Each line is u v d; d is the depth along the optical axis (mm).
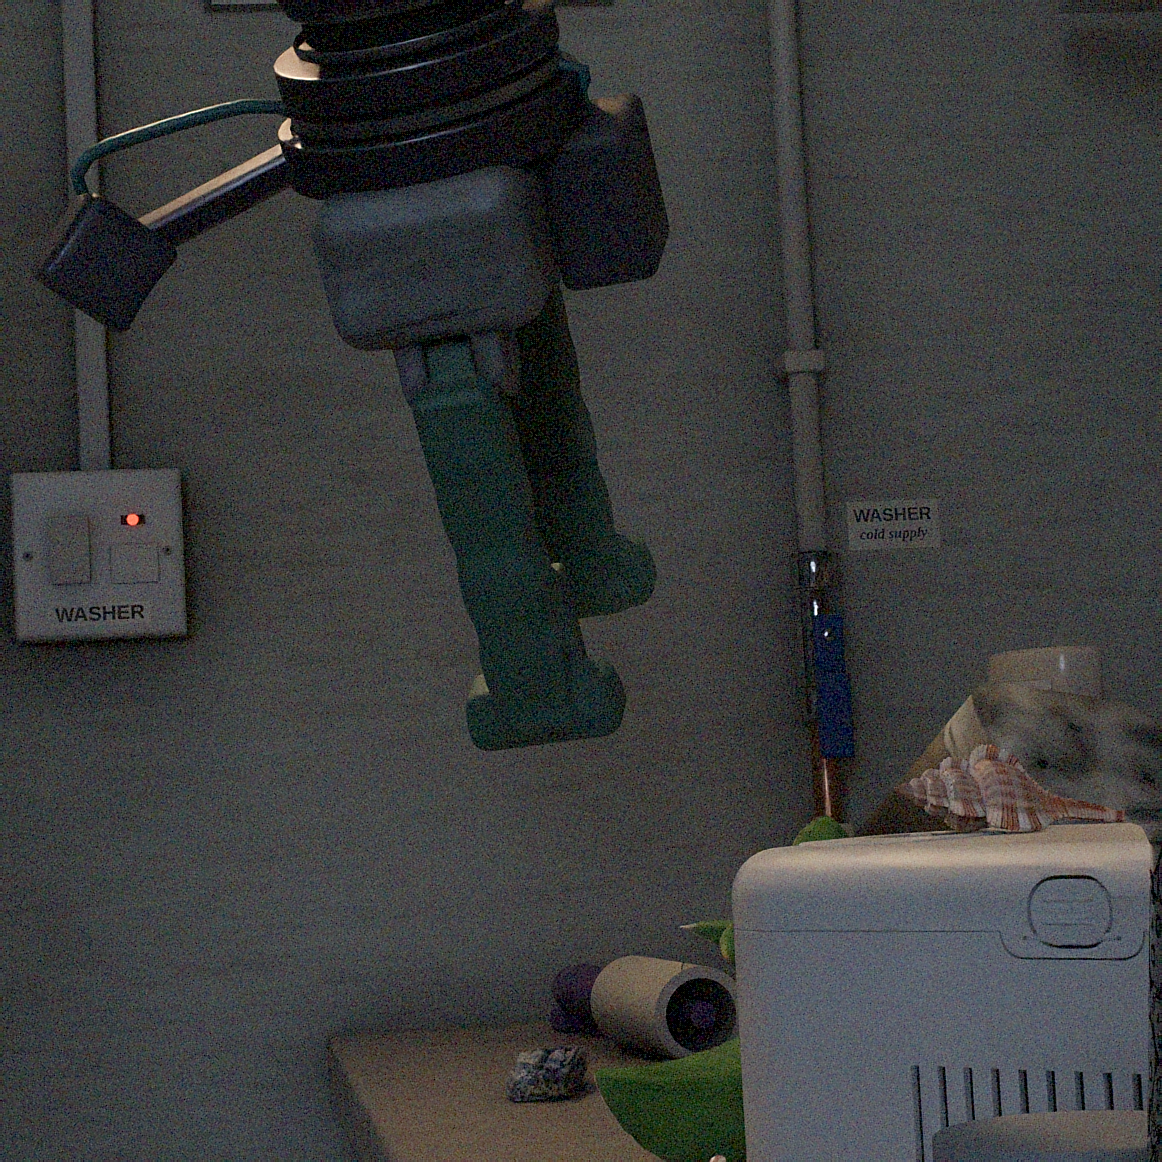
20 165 1484
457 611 1496
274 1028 1466
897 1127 685
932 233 1547
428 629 1493
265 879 1472
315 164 621
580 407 711
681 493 1517
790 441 1527
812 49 1546
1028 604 1538
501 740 661
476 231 606
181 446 1484
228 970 1465
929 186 1549
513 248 608
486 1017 1481
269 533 1486
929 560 1532
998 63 1560
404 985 1477
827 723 1458
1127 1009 644
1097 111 1565
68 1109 1449
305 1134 1464
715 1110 882
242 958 1467
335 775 1481
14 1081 1447
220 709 1476
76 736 1465
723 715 1510
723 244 1531
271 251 1498
